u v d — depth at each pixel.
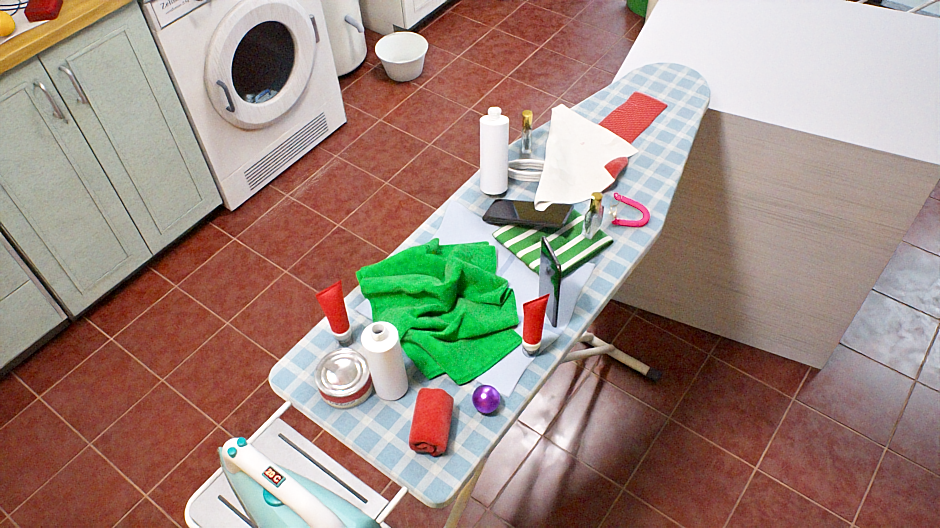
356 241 2.543
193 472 2.030
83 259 2.213
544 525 1.899
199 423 2.124
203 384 2.206
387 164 2.782
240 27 2.261
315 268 2.474
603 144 1.495
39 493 2.009
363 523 0.964
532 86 3.045
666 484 1.955
